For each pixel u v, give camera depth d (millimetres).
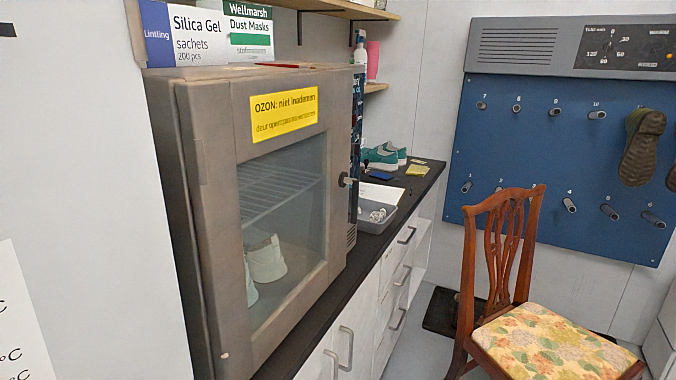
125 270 358
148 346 402
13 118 257
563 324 1395
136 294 375
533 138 1750
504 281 1452
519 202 1372
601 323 2000
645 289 1850
